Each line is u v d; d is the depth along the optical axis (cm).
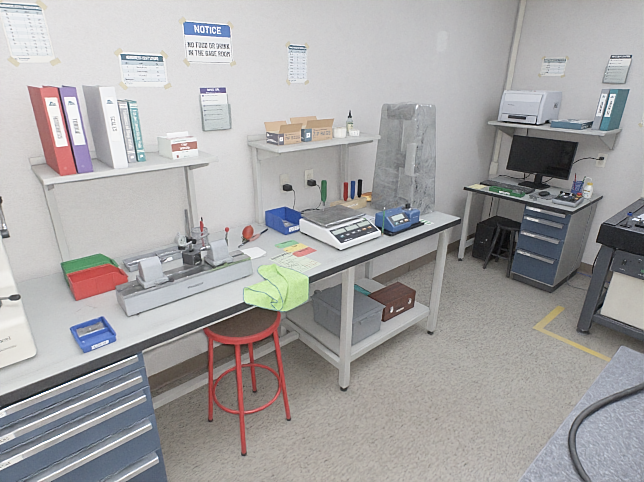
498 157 400.4
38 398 115.0
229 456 188.7
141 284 146.8
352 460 187.3
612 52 312.2
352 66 251.9
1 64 145.2
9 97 149.3
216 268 162.3
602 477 76.4
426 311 270.1
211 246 161.7
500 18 341.9
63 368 118.4
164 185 197.0
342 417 210.6
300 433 201.0
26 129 155.4
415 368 246.1
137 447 146.0
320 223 203.2
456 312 304.4
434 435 200.6
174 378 234.1
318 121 213.5
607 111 296.6
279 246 202.5
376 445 194.9
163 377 229.1
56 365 119.5
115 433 138.4
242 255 173.1
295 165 245.9
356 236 203.2
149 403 143.7
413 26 276.6
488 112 374.9
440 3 287.4
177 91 187.8
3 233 134.6
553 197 329.7
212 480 177.5
